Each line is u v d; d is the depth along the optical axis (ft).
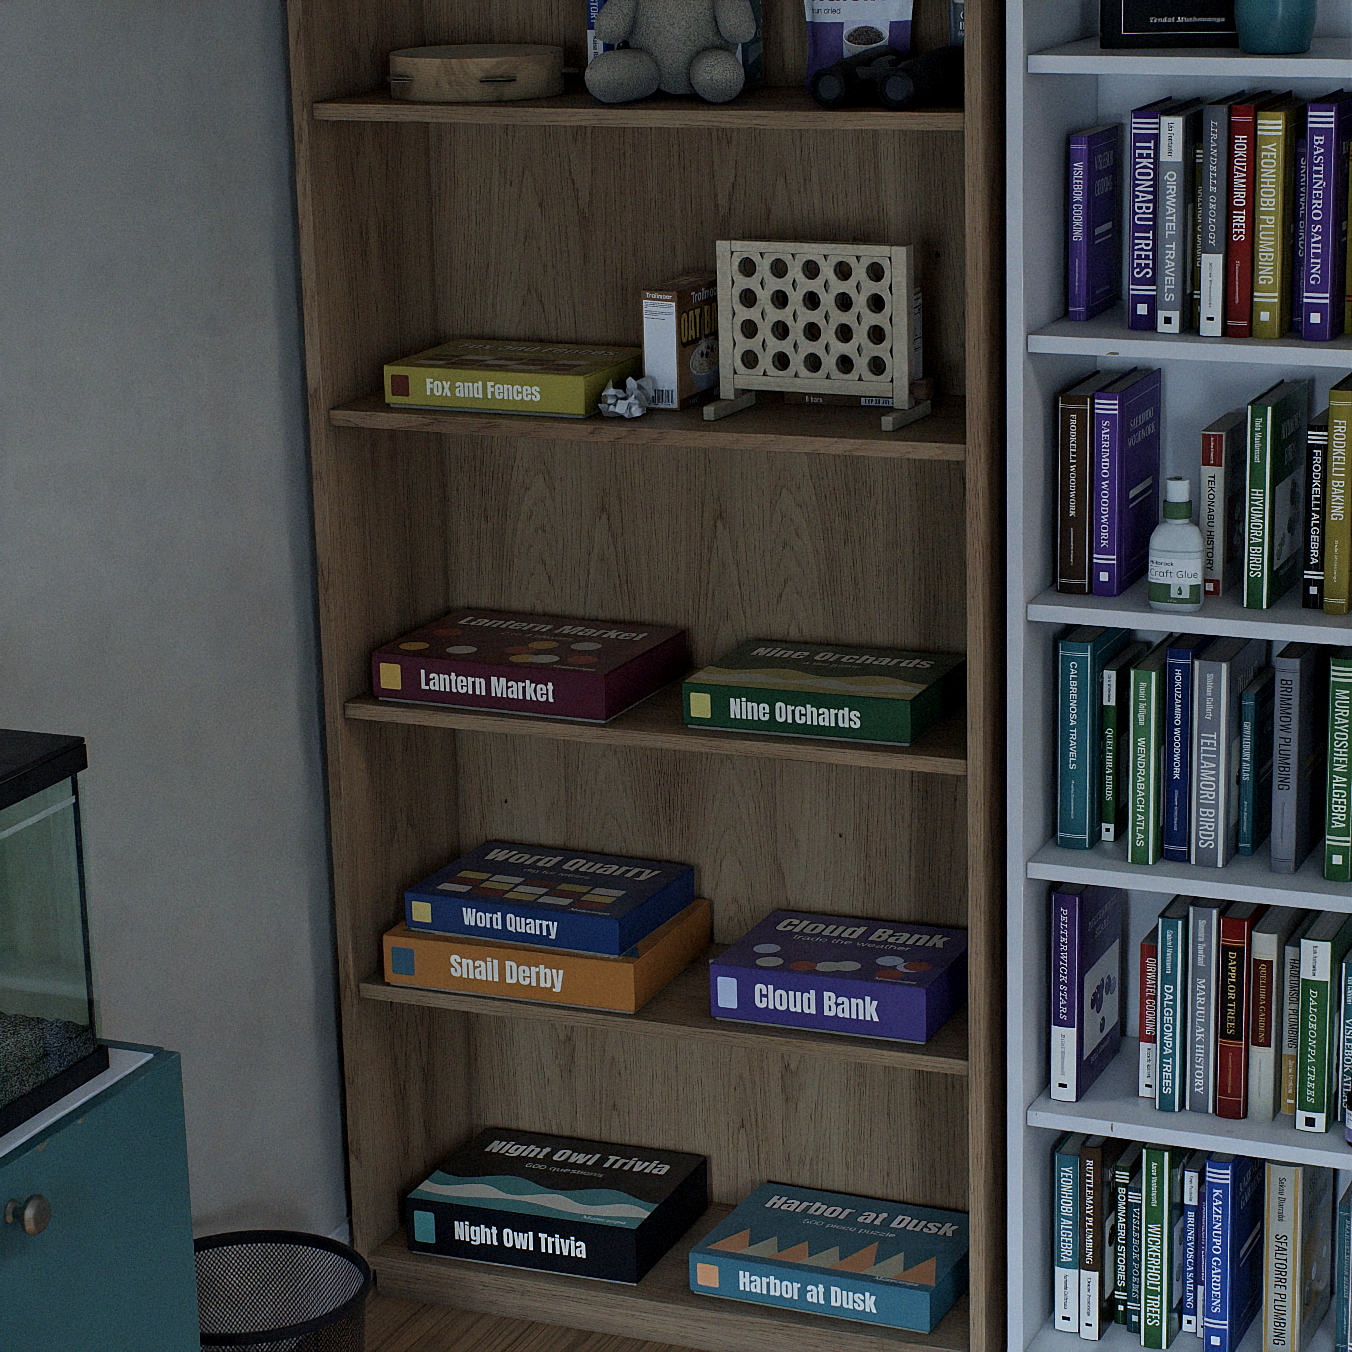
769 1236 13.209
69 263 11.418
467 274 13.388
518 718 12.752
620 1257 13.199
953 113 11.492
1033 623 11.989
